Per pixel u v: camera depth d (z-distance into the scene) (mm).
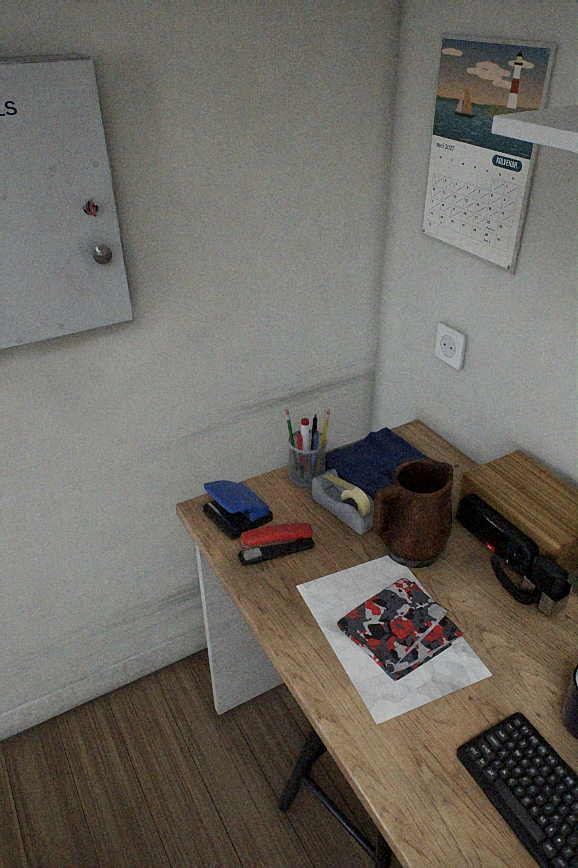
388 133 1446
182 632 1914
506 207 1224
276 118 1304
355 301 1631
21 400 1327
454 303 1434
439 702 1019
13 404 1323
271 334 1554
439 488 1245
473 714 1003
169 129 1214
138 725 1789
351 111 1377
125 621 1777
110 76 1124
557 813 862
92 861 1515
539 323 1244
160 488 1614
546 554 1155
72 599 1647
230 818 1589
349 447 1565
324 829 1567
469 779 922
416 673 1061
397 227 1530
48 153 1055
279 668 1081
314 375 1683
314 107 1332
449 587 1210
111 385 1411
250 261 1431
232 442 1656
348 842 1543
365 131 1416
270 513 1356
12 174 1044
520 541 1170
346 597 1192
